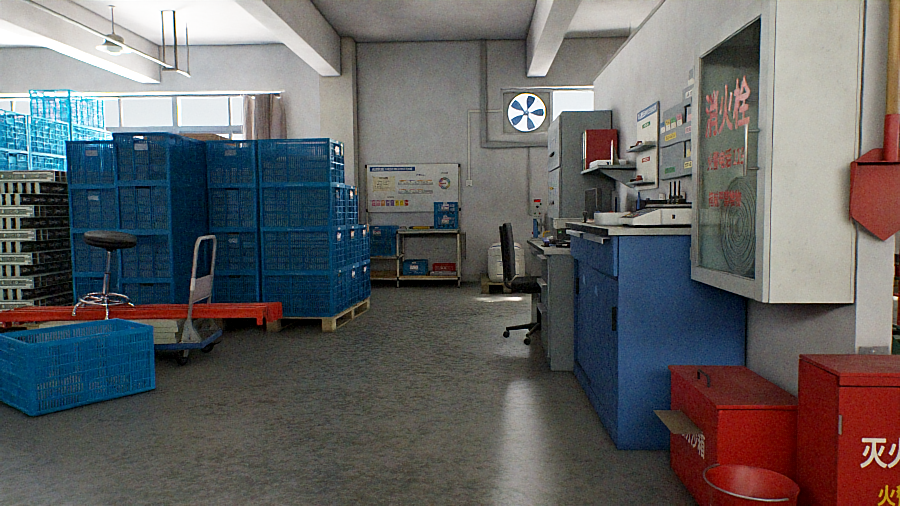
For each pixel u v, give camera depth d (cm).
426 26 808.6
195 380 388.9
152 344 366.8
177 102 908.7
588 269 353.0
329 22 788.2
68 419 318.9
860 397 169.0
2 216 516.9
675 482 238.6
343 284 566.9
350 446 277.4
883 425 169.3
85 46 728.2
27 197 523.1
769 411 200.5
